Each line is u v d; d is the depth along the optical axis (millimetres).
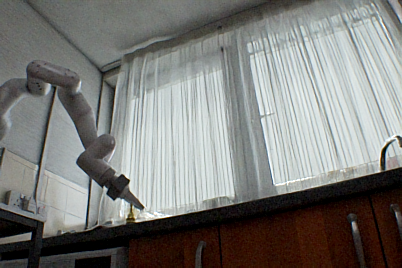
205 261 881
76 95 1174
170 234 961
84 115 1163
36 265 881
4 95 1069
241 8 1993
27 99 1690
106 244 1087
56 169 1773
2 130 1116
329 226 785
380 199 758
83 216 1864
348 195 782
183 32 2144
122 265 971
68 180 1827
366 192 774
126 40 2172
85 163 1088
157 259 943
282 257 801
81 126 1185
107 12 1958
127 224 1011
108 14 1972
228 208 893
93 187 1995
